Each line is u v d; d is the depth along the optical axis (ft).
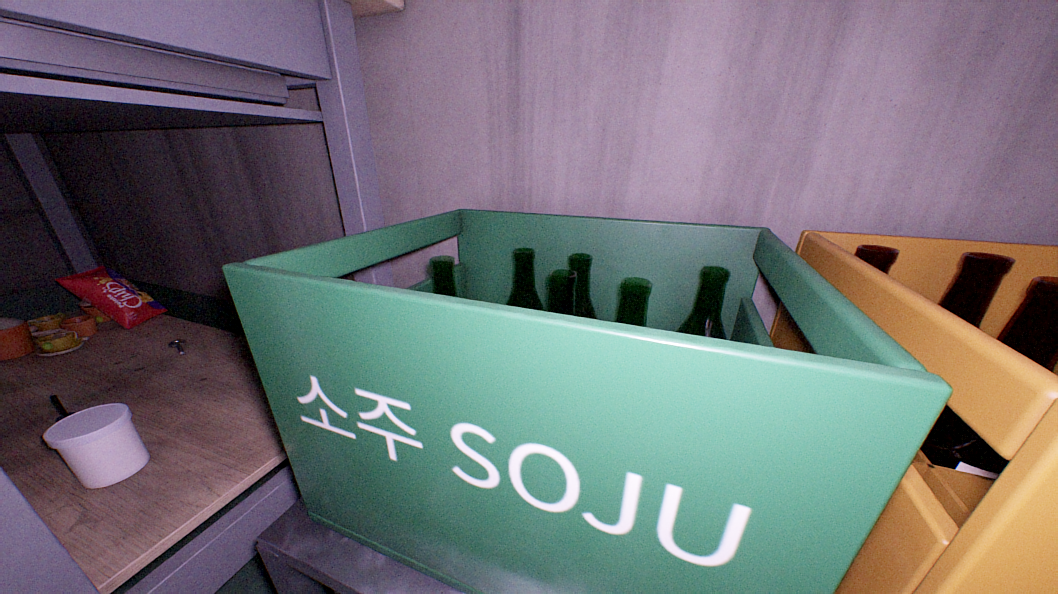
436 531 0.944
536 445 0.691
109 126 2.020
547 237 1.619
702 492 0.591
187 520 1.410
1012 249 1.085
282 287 0.799
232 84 1.346
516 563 0.863
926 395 0.424
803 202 1.355
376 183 1.826
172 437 1.822
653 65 1.368
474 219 1.721
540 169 1.672
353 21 1.568
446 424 0.767
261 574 1.991
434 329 0.676
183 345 2.696
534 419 0.668
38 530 0.950
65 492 1.525
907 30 1.102
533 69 1.526
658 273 1.498
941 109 1.138
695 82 1.340
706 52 1.297
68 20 0.887
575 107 1.521
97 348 2.652
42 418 1.951
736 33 1.248
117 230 3.300
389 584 1.039
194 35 1.111
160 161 2.690
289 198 2.339
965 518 0.809
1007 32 1.034
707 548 0.631
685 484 0.598
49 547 0.973
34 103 1.092
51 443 1.421
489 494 0.802
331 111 1.620
